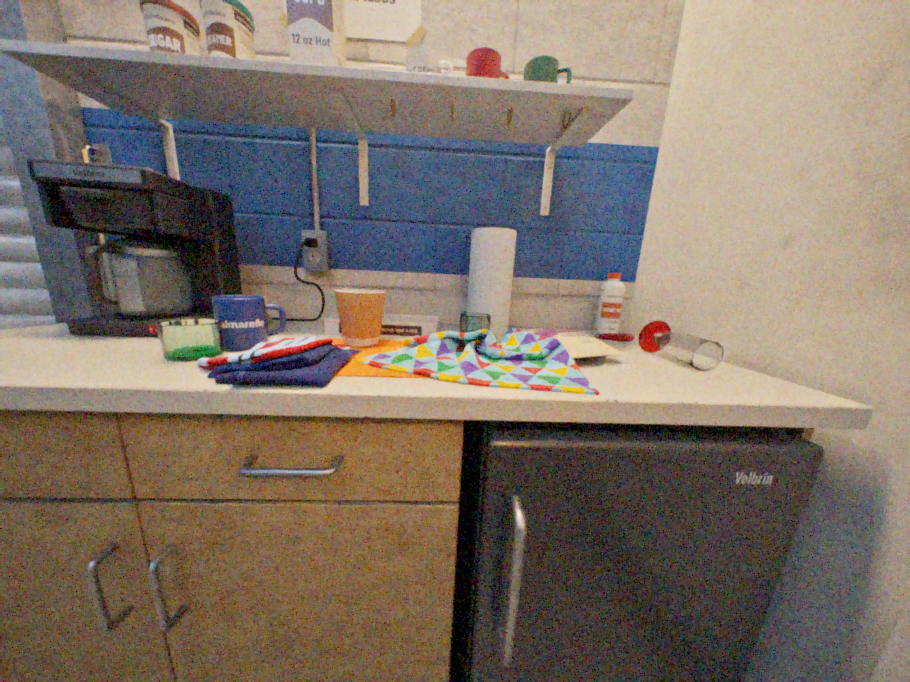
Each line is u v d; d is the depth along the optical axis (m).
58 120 0.767
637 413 0.397
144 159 0.846
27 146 0.756
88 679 0.506
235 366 0.402
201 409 0.373
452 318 0.960
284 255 0.918
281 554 0.464
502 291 0.804
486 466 0.411
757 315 0.598
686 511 0.428
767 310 0.580
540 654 0.481
